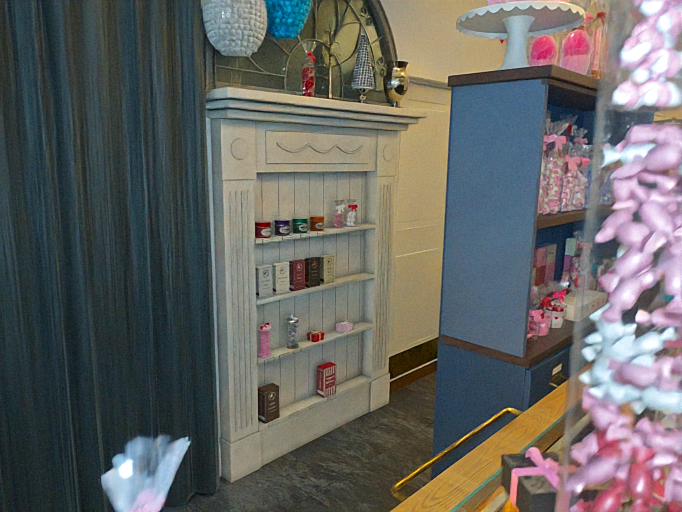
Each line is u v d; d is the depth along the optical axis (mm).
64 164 1716
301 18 2147
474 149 1689
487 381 1763
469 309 1777
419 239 3570
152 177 1970
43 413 1817
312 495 2376
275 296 2498
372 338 3080
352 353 3084
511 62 1629
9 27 1577
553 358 1770
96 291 1893
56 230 1752
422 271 3654
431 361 3903
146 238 1935
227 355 2350
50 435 1853
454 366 1850
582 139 2305
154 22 1862
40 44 1634
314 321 2817
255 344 2450
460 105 1704
